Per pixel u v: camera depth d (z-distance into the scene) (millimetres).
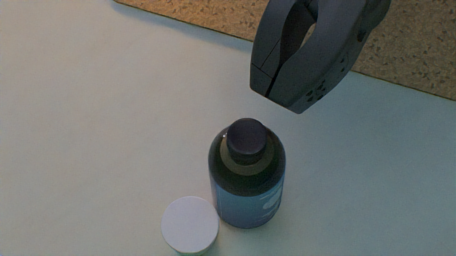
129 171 655
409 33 706
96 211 640
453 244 621
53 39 715
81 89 691
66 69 700
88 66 701
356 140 663
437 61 692
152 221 635
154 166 656
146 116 678
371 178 647
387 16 715
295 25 538
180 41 711
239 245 624
